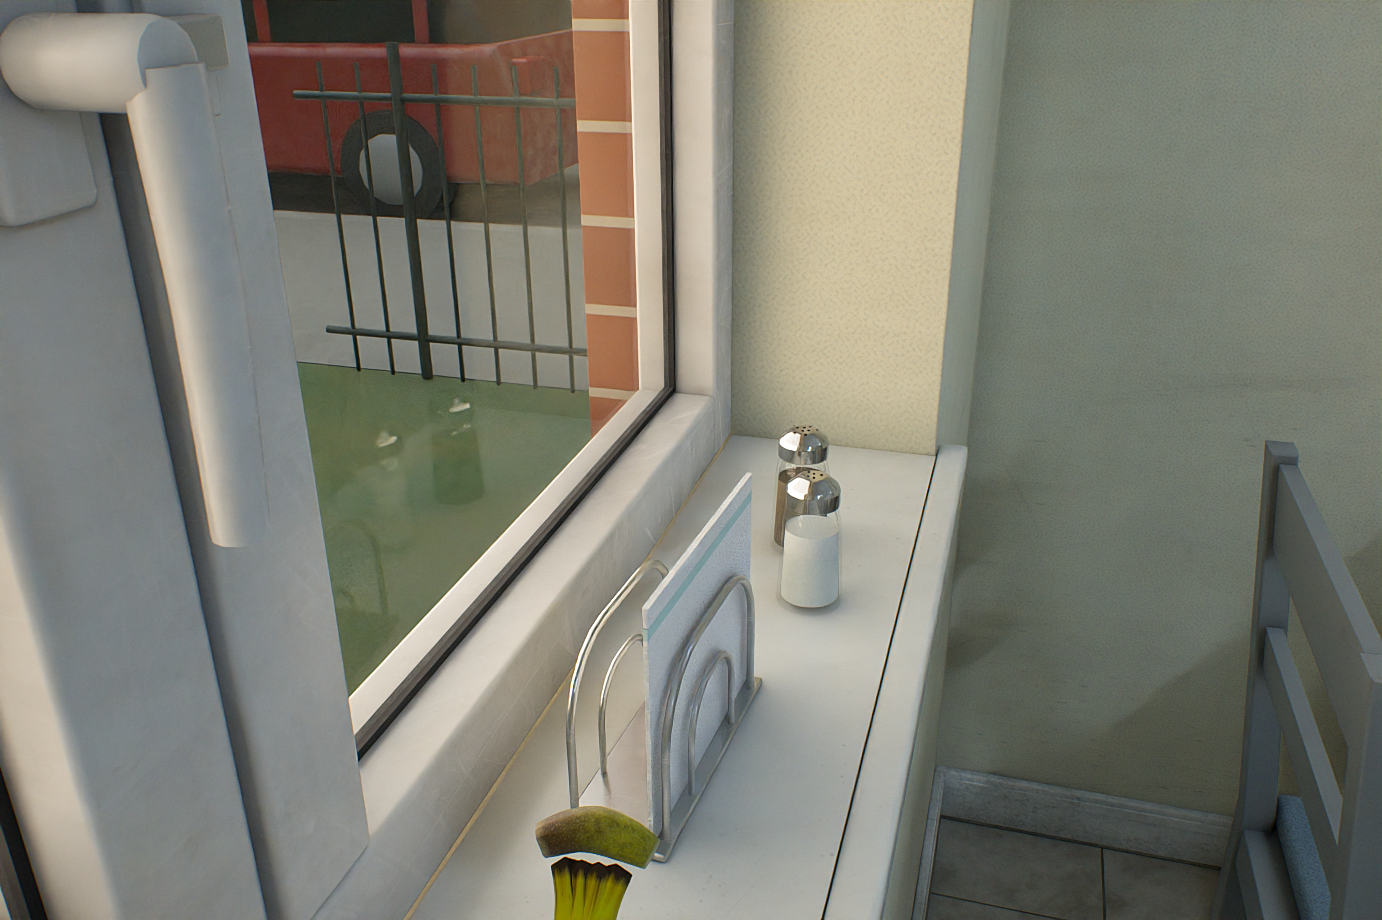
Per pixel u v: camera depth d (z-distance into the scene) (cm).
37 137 26.6
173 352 32.5
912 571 77.1
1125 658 173.4
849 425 95.4
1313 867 118.7
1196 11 137.5
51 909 34.2
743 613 62.8
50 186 27.1
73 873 33.2
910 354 91.5
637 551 76.2
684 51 81.7
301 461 38.7
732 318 94.6
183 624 34.5
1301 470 155.2
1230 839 131.9
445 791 52.2
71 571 30.1
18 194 26.3
